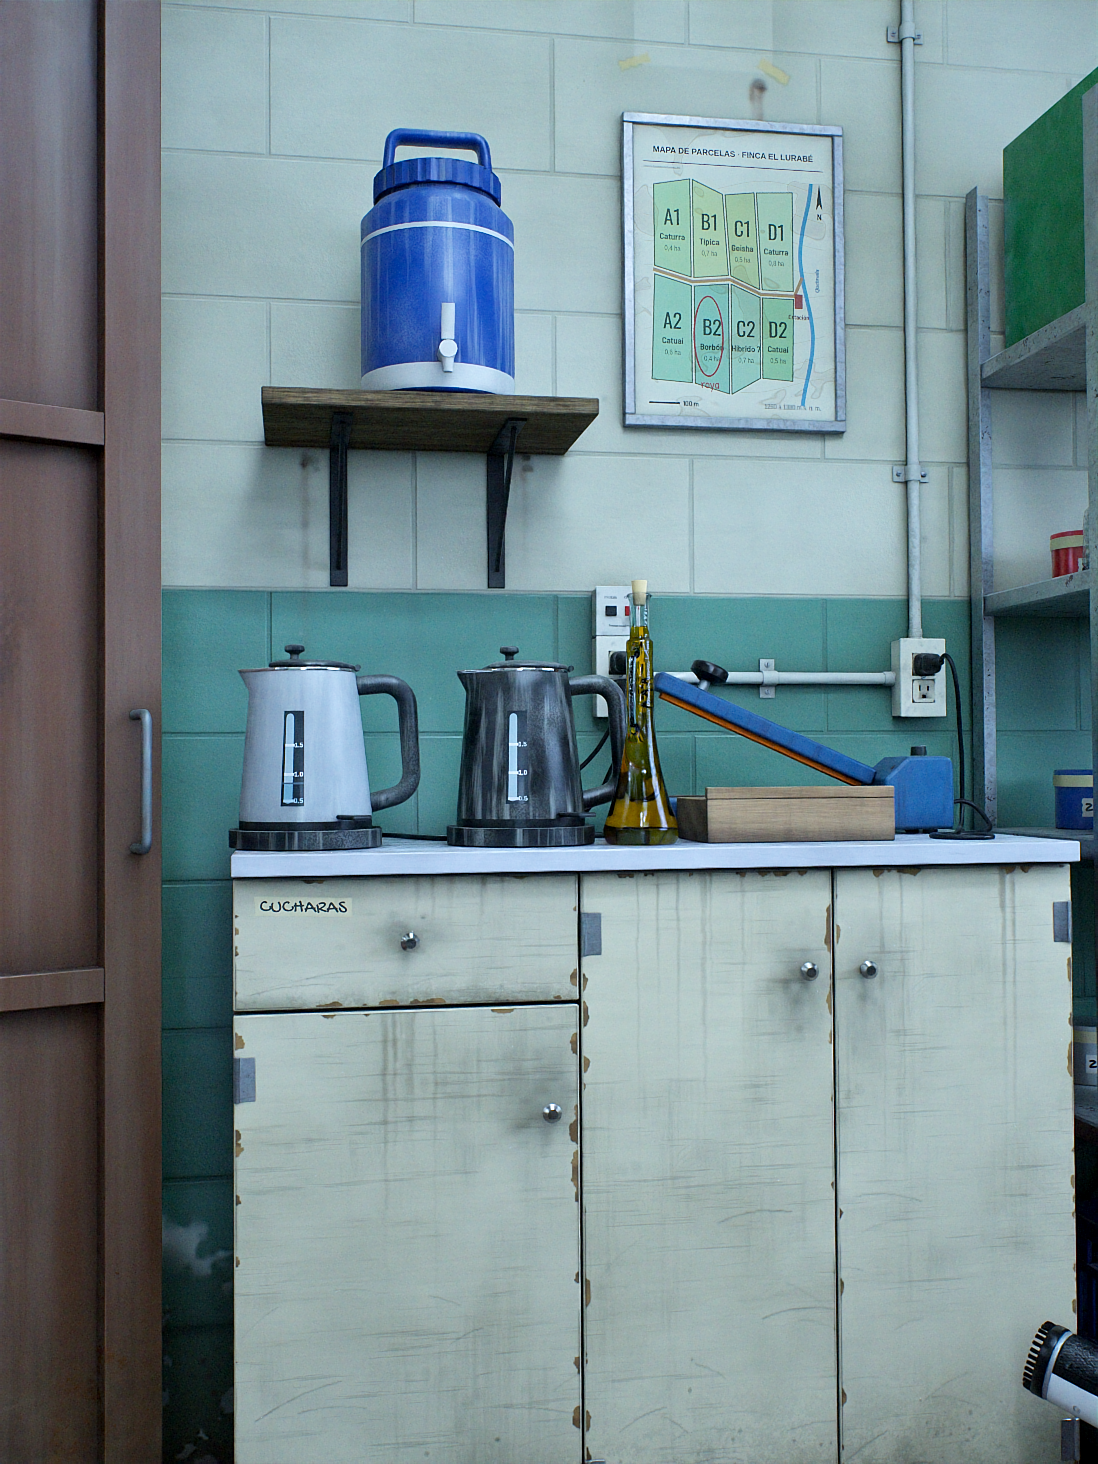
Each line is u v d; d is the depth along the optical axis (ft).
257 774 5.550
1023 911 5.784
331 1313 5.301
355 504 6.655
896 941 5.693
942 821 6.468
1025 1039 5.773
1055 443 7.237
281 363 6.614
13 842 5.563
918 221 7.143
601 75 6.894
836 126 7.030
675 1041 5.537
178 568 6.518
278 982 5.297
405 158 6.730
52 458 5.679
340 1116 5.322
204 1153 6.477
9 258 5.603
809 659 6.998
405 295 5.952
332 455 6.633
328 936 5.330
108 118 5.741
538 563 6.790
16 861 5.568
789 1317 5.586
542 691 5.700
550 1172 5.446
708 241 6.924
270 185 6.625
